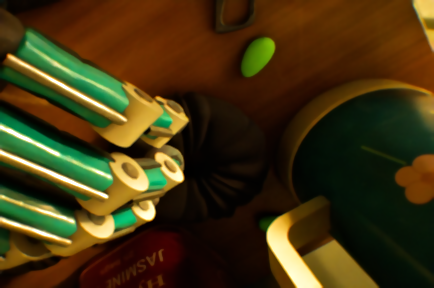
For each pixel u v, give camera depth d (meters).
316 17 0.277
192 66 0.281
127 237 0.336
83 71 0.065
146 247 0.309
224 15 0.268
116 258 0.322
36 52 0.059
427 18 0.650
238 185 0.291
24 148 0.066
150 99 0.072
